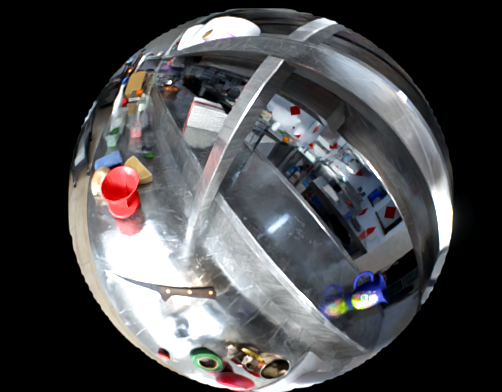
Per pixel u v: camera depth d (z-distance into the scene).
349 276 0.364
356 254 1.194
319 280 0.285
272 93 0.136
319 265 0.322
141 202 0.272
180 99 0.569
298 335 0.247
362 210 2.161
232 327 0.207
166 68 0.599
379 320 0.261
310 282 0.267
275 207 0.381
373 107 0.064
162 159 0.402
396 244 0.855
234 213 0.286
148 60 0.975
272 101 2.269
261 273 0.291
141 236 0.227
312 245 0.362
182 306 0.188
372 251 1.054
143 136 0.398
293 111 2.112
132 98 0.482
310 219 0.450
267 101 0.145
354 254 1.210
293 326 0.268
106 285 0.082
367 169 2.164
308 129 2.097
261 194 0.384
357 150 0.359
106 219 0.170
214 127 0.470
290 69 0.109
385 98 0.051
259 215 0.324
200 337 0.153
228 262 0.326
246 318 0.240
